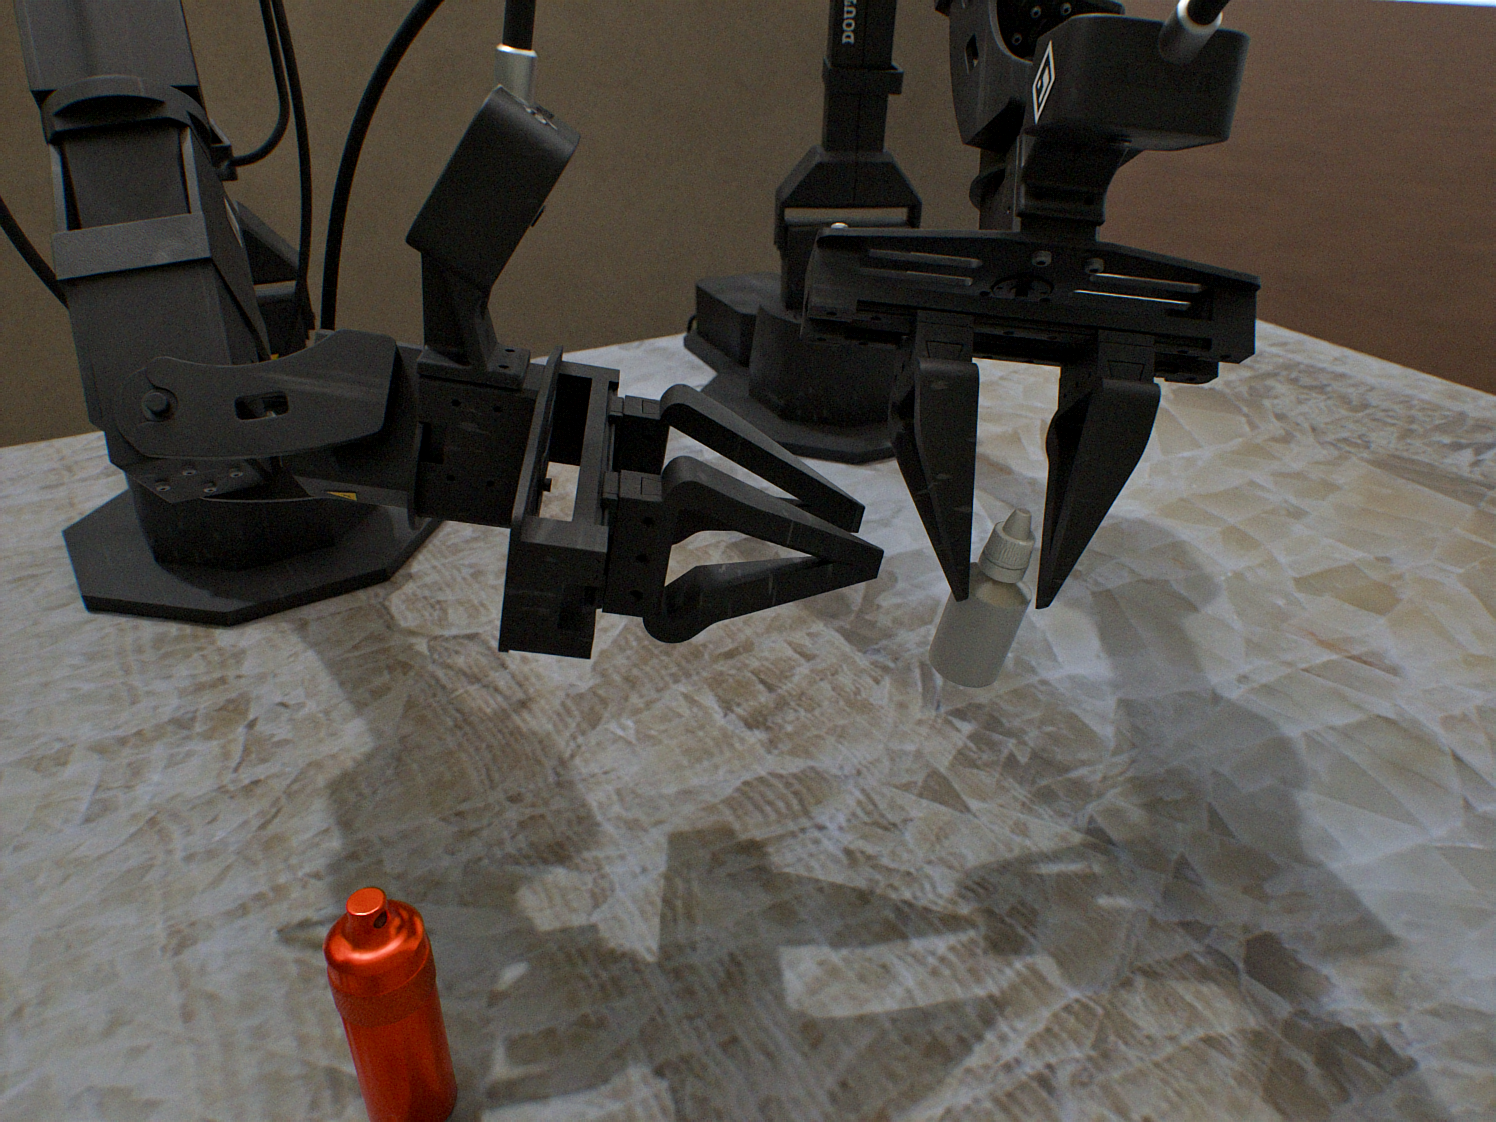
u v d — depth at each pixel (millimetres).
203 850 429
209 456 299
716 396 831
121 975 377
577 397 393
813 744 491
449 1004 369
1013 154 350
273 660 540
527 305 2039
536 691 522
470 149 273
